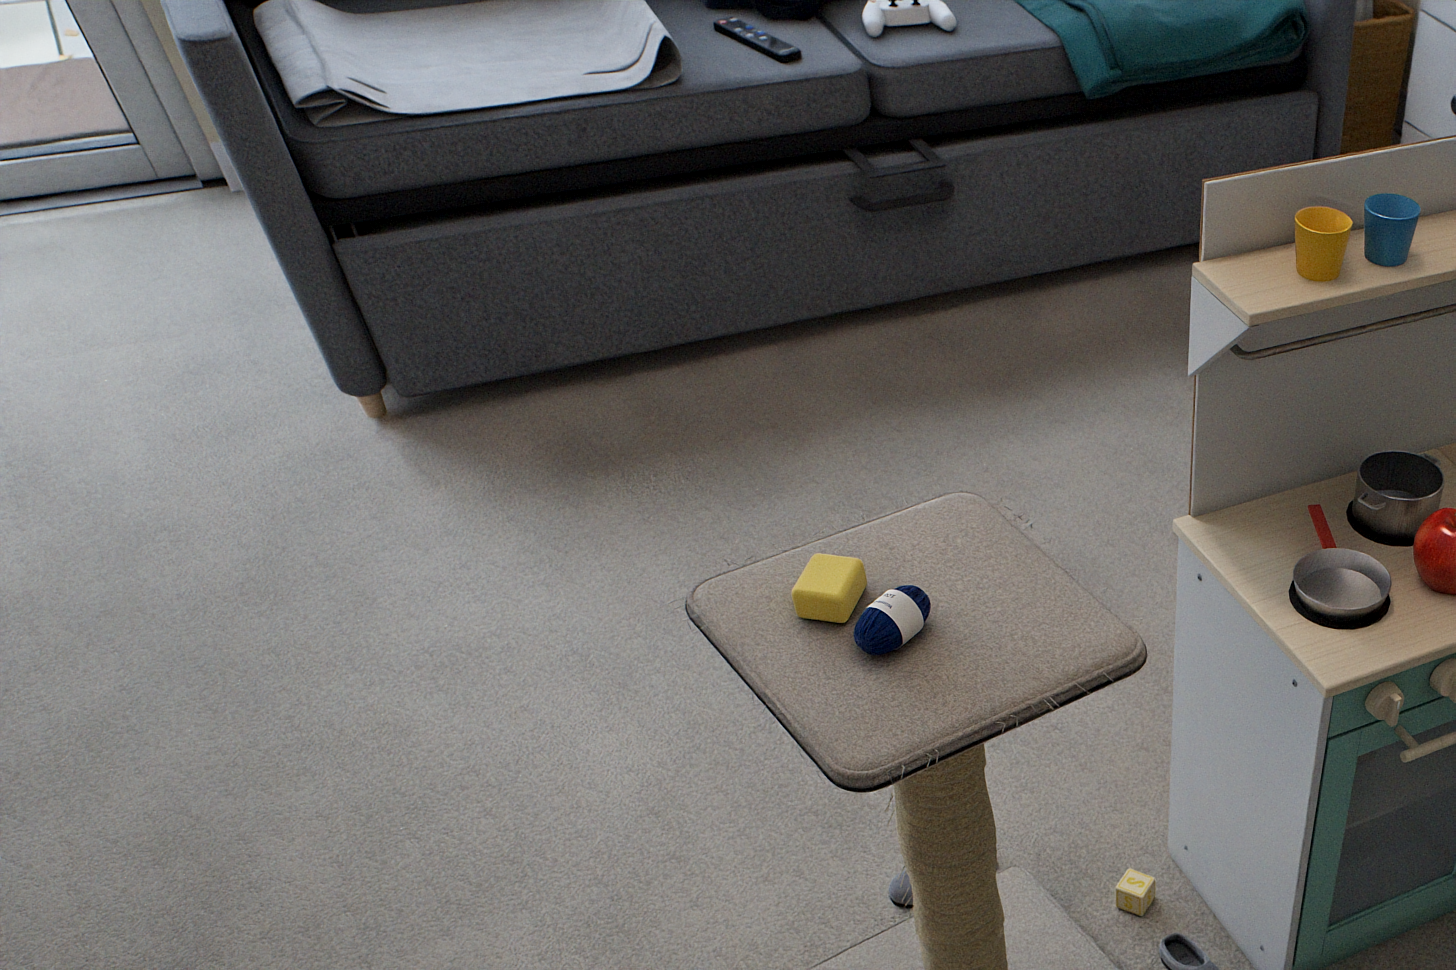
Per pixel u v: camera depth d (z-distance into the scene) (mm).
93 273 2594
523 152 2239
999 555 1276
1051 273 2895
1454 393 1578
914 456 2445
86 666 1962
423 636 2057
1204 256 1284
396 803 1852
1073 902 1842
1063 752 2016
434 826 1833
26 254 2615
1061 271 2903
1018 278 2870
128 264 2623
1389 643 1395
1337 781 1487
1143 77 2621
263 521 2190
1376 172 1319
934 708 1143
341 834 1811
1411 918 1839
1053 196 2693
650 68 2275
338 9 2374
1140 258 2967
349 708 1953
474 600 2115
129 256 2641
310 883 1758
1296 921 1647
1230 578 1439
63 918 1695
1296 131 2870
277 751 1892
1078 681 1184
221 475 2253
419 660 2025
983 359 2664
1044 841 1905
